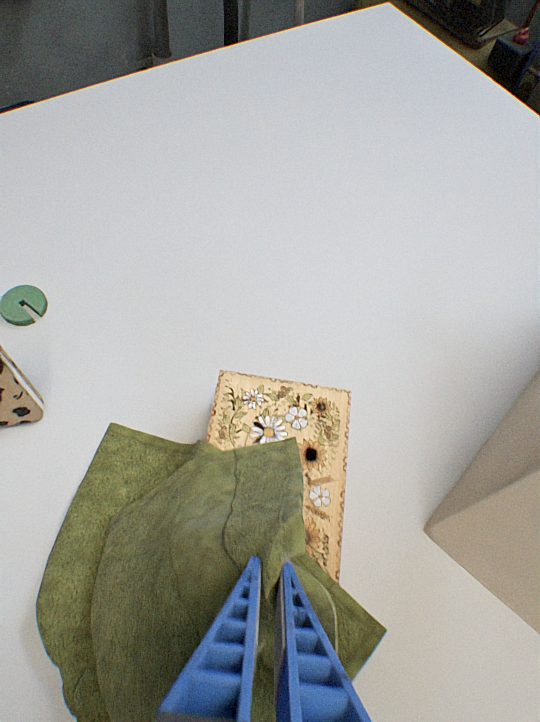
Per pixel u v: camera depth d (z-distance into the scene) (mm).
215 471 311
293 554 206
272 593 202
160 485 333
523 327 481
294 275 486
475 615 354
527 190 577
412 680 331
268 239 505
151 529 307
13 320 425
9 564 343
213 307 460
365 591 356
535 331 480
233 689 131
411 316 475
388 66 674
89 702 280
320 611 230
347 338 457
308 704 131
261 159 561
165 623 248
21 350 422
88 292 456
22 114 564
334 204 537
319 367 440
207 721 115
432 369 449
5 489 367
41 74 1175
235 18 1086
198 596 236
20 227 485
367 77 656
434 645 343
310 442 342
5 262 464
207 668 145
